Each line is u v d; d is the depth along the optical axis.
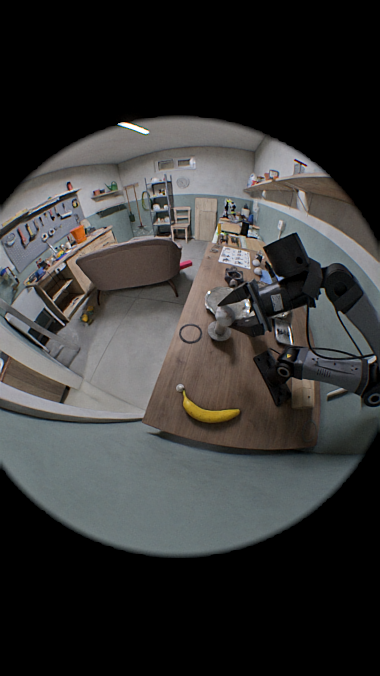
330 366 0.175
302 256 0.129
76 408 0.226
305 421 0.281
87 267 1.275
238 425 0.323
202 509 0.061
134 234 3.369
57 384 1.026
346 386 0.130
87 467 0.080
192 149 1.005
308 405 0.264
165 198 2.277
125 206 2.525
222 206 2.157
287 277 0.176
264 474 0.142
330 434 0.188
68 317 1.780
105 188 1.641
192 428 0.333
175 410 0.365
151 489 0.086
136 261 1.298
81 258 1.131
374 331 0.057
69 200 1.128
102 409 1.118
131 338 1.537
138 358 1.399
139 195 2.249
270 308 0.211
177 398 0.384
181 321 0.532
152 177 1.776
